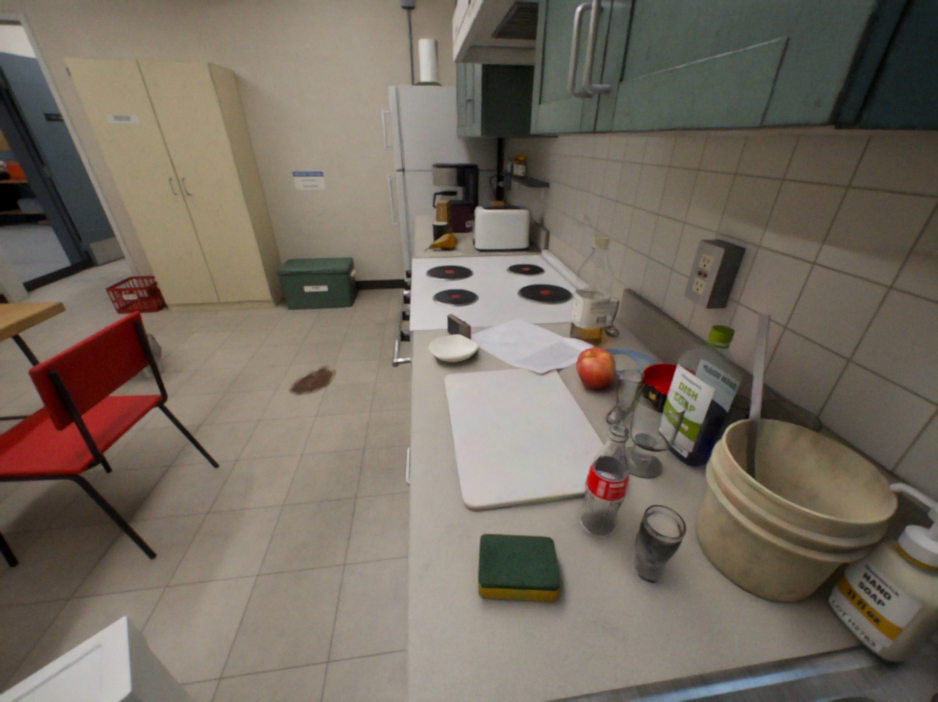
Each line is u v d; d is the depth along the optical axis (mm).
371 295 3842
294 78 3070
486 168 2641
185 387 2411
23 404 2248
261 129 3203
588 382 805
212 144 2866
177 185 2962
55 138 4137
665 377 815
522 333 1069
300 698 1078
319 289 3444
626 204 1098
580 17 512
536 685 381
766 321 463
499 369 902
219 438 2006
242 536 1515
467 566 486
